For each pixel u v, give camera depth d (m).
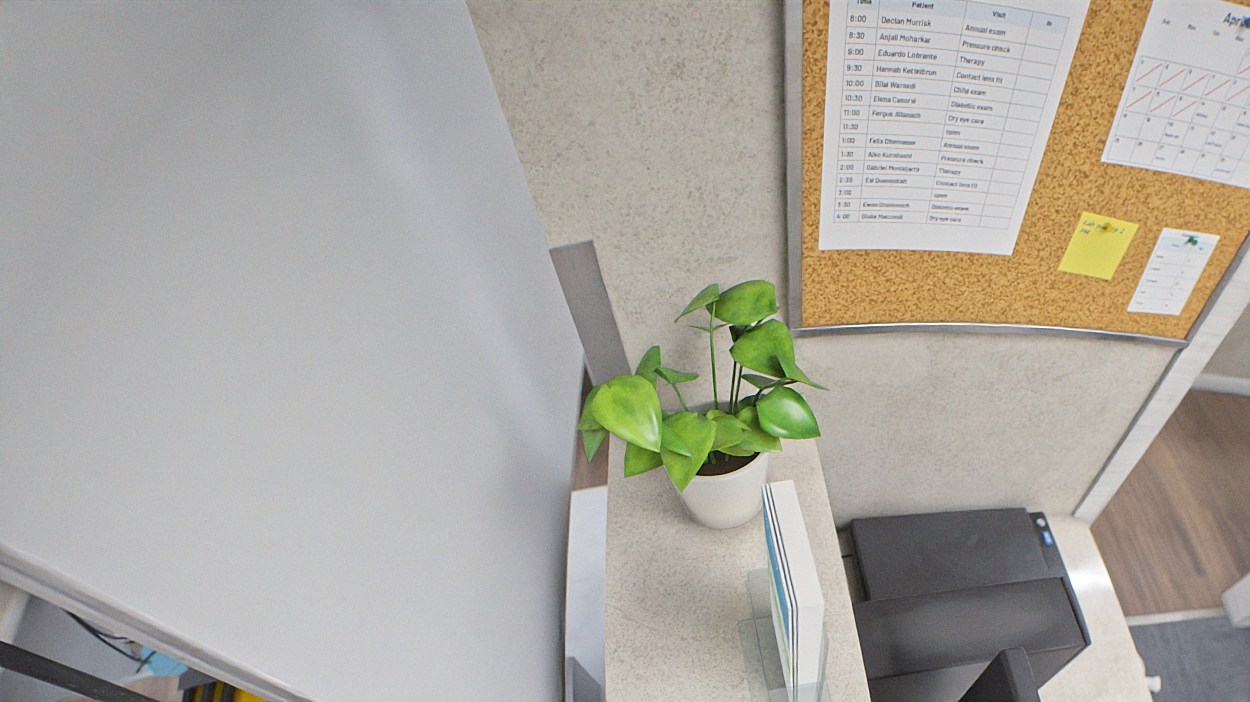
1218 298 0.507
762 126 0.350
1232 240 0.431
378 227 0.330
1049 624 0.606
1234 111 0.299
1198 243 0.442
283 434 0.261
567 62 0.273
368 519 0.356
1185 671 1.685
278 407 0.254
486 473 0.569
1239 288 0.492
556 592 0.782
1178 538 1.864
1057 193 0.407
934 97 0.323
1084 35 0.263
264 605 0.251
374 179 0.312
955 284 0.518
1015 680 0.440
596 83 0.293
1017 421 0.754
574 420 0.928
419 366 0.420
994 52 0.284
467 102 0.443
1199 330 0.563
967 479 0.884
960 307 0.548
